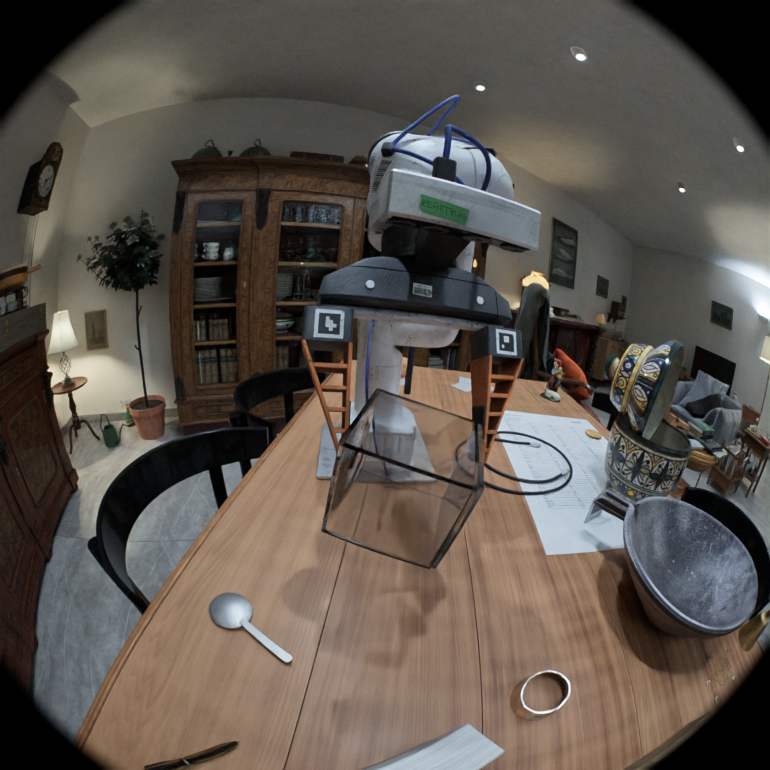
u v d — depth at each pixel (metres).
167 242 1.811
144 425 1.805
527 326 1.740
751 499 1.094
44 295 1.236
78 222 1.338
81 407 1.840
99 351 1.811
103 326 1.763
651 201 2.110
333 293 0.195
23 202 0.529
